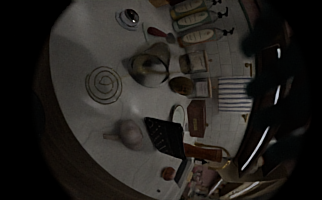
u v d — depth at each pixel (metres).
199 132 0.474
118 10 0.092
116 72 0.125
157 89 0.236
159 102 0.243
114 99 0.126
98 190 0.409
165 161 0.261
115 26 0.103
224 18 0.276
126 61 0.143
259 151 0.275
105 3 0.062
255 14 0.161
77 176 0.290
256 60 0.286
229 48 0.351
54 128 0.244
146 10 0.165
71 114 0.061
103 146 0.098
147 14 0.173
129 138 0.104
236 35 0.294
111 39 0.105
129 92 0.155
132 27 0.137
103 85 0.107
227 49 0.360
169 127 0.154
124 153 0.132
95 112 0.095
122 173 0.116
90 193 0.303
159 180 0.219
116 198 0.545
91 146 0.080
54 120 0.257
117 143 0.123
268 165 0.278
